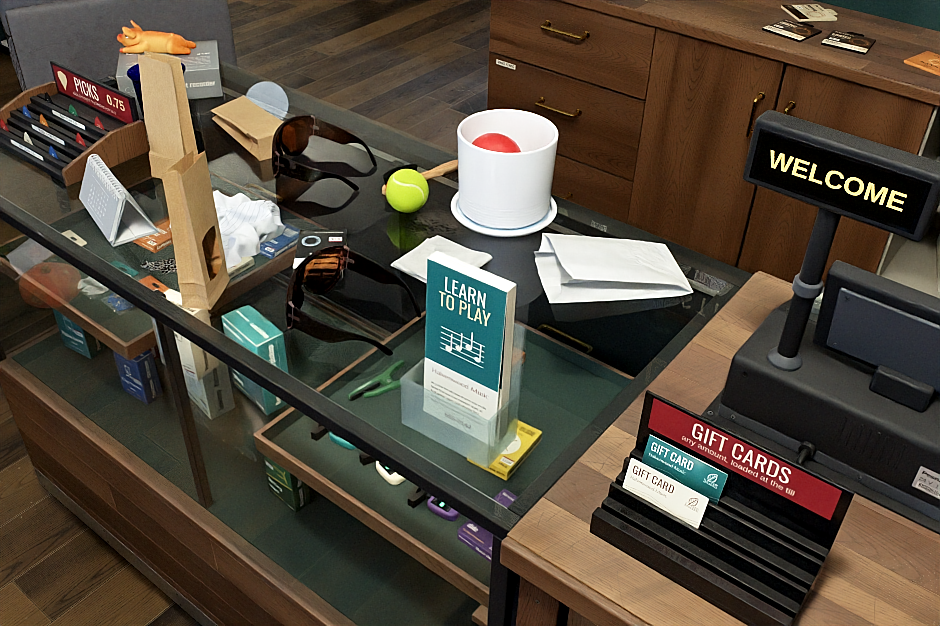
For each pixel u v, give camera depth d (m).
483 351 0.950
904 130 2.057
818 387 0.968
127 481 1.655
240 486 1.591
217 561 1.552
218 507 1.552
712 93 2.316
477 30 4.672
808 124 0.860
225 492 1.579
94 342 1.841
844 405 0.949
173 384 1.380
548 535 0.922
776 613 0.819
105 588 1.962
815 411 0.972
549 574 0.888
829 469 0.997
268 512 1.546
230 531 1.516
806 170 0.860
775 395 0.995
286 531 1.515
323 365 1.852
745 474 0.856
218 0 3.018
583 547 0.911
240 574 1.511
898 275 2.316
